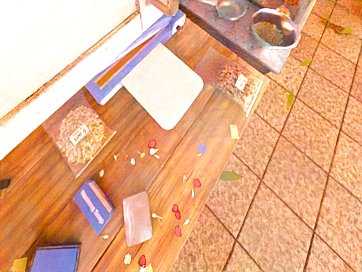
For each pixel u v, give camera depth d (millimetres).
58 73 182
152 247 490
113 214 521
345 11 1938
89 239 493
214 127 654
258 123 1306
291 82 1483
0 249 477
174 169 583
